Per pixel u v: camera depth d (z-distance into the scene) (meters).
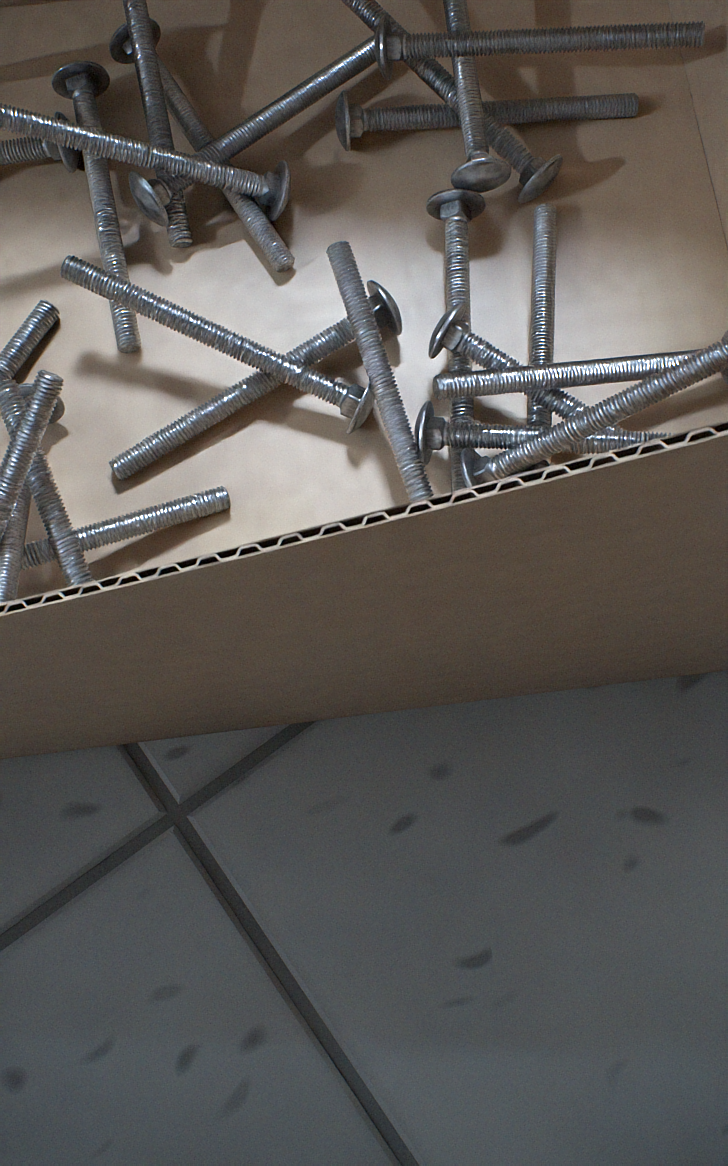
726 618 0.271
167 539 0.360
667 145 0.397
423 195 0.393
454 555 0.181
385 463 0.366
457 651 0.263
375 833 0.337
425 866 0.334
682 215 0.390
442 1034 0.321
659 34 0.359
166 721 0.307
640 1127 0.314
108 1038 0.322
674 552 0.203
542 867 0.334
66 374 0.376
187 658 0.227
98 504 0.363
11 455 0.319
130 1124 0.316
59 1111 0.317
